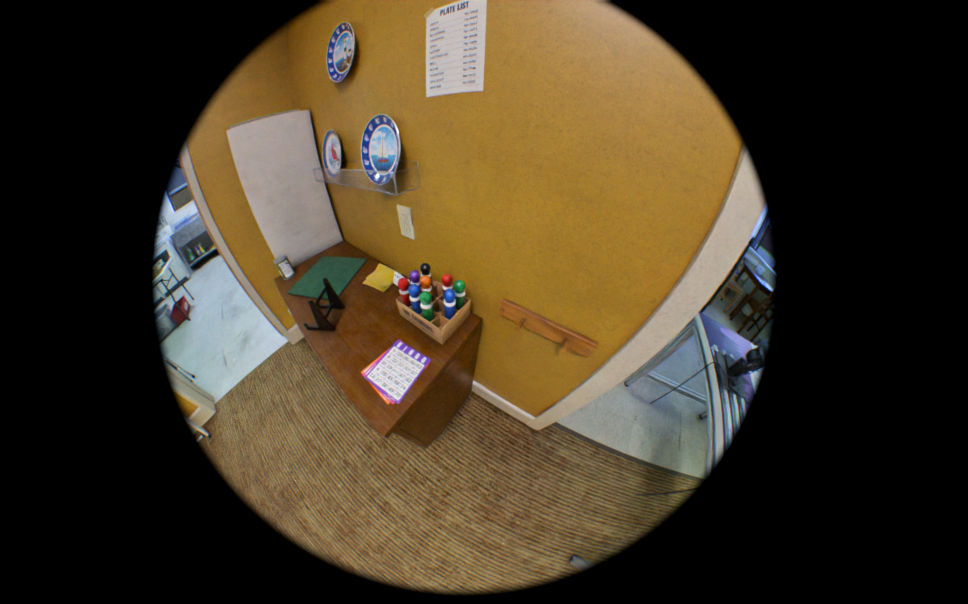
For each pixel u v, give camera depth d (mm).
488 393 998
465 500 670
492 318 641
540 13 149
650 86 143
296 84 558
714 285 200
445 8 195
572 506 593
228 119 426
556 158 295
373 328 585
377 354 518
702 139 134
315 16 273
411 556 418
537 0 133
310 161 706
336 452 779
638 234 275
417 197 541
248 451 597
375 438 880
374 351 524
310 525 420
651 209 241
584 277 382
